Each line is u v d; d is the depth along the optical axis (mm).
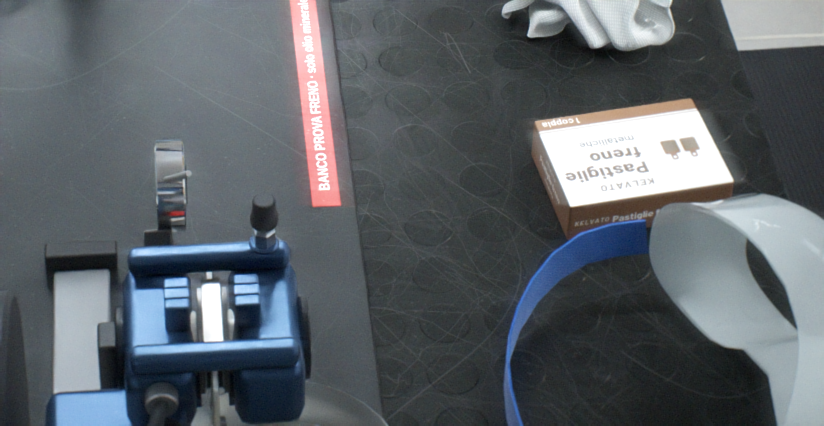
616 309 1072
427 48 1218
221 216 1102
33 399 1011
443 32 1228
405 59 1211
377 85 1194
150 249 768
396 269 1090
